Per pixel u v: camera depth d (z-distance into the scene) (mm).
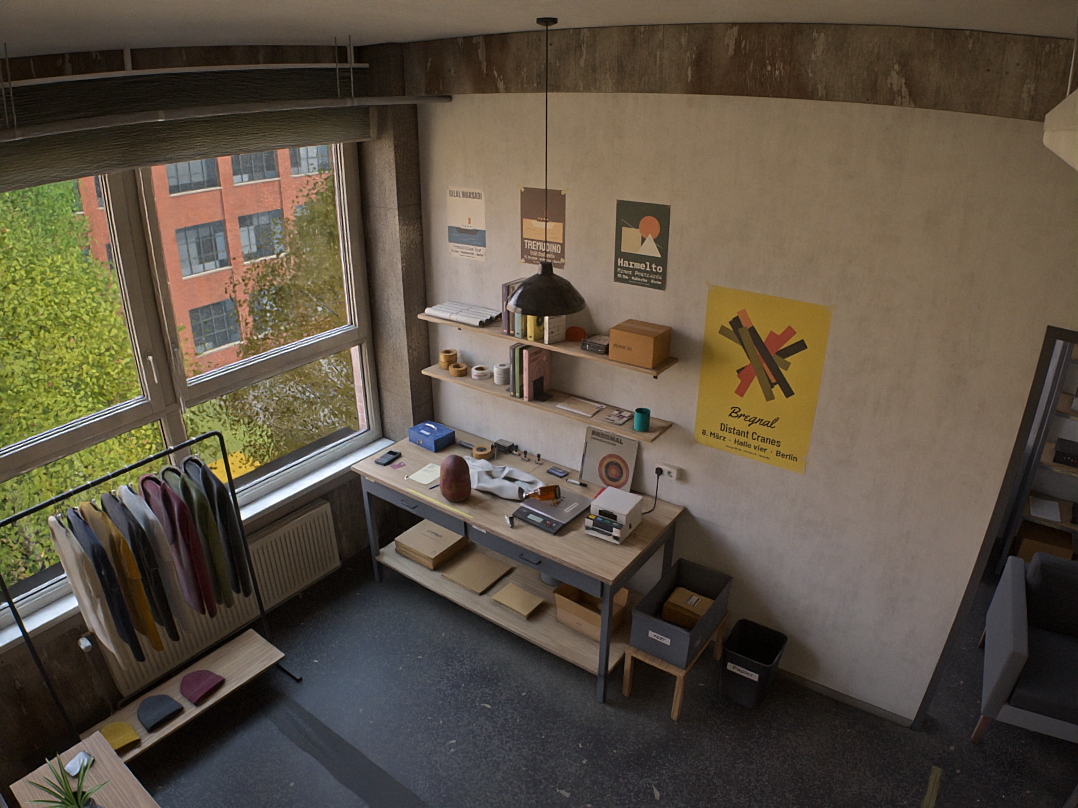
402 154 3941
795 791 3074
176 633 3010
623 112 3202
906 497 3017
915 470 2953
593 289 3653
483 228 3949
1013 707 3043
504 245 3902
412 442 4463
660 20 2720
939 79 2296
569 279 3721
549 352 3930
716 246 3168
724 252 3155
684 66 2853
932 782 3044
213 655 3639
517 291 3165
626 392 3754
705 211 3140
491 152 3733
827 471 3213
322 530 4362
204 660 3599
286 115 3416
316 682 3728
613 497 3571
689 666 3413
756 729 3438
